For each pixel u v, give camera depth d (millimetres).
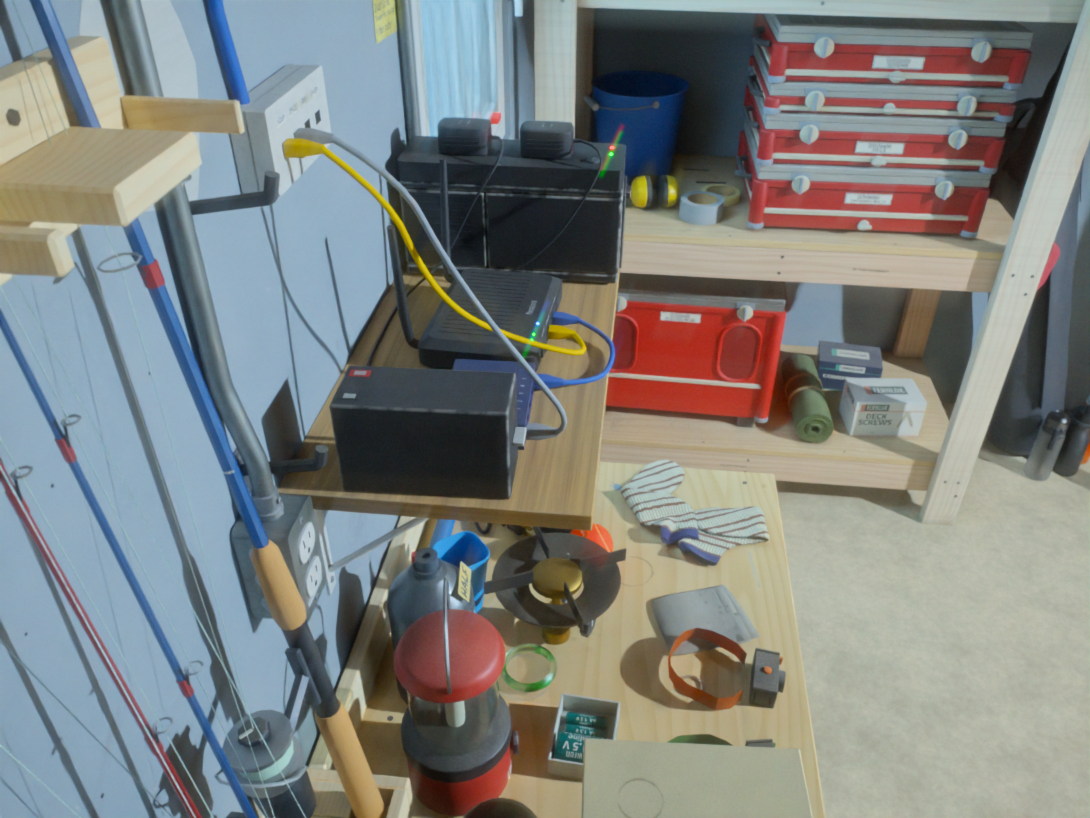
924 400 2563
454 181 1070
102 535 539
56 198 390
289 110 698
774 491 1403
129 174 399
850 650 2226
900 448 2576
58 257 350
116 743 570
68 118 453
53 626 498
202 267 603
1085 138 1950
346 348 973
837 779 1936
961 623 2301
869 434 2617
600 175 1049
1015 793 1913
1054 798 1905
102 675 549
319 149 690
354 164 958
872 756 1983
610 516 1352
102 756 555
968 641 2253
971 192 2141
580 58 2544
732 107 2627
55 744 507
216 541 691
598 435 872
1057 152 1973
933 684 2144
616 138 2424
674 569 1262
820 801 976
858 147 2107
